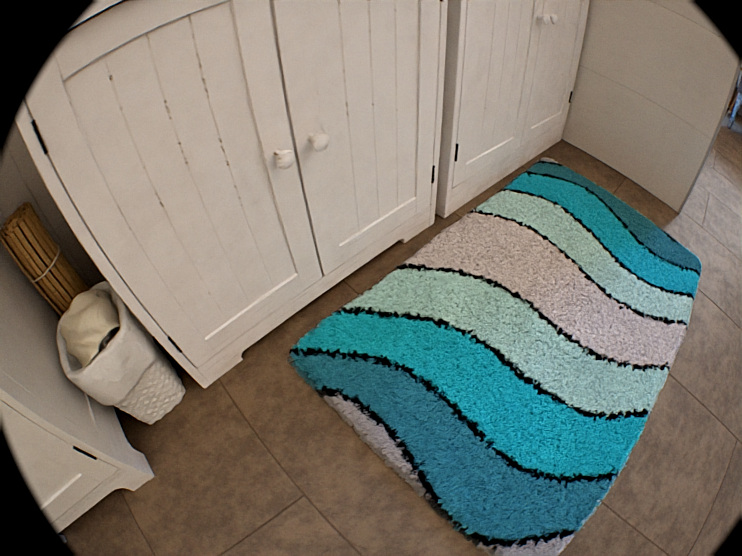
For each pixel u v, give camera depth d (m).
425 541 0.441
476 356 0.607
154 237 0.373
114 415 0.484
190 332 0.493
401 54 0.466
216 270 0.476
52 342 0.394
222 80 0.321
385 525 0.458
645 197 0.908
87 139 0.243
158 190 0.344
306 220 0.544
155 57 0.248
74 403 0.370
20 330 0.301
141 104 0.269
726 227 0.851
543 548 0.406
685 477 0.445
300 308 0.661
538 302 0.665
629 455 0.488
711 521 0.374
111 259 0.335
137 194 0.325
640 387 0.549
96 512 0.410
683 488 0.433
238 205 0.443
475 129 0.707
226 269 0.489
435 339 0.625
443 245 0.755
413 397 0.564
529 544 0.414
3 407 0.204
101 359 0.377
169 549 0.400
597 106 0.902
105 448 0.377
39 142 0.194
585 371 0.575
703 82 0.578
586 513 0.426
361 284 0.720
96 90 0.220
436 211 0.834
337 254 0.646
